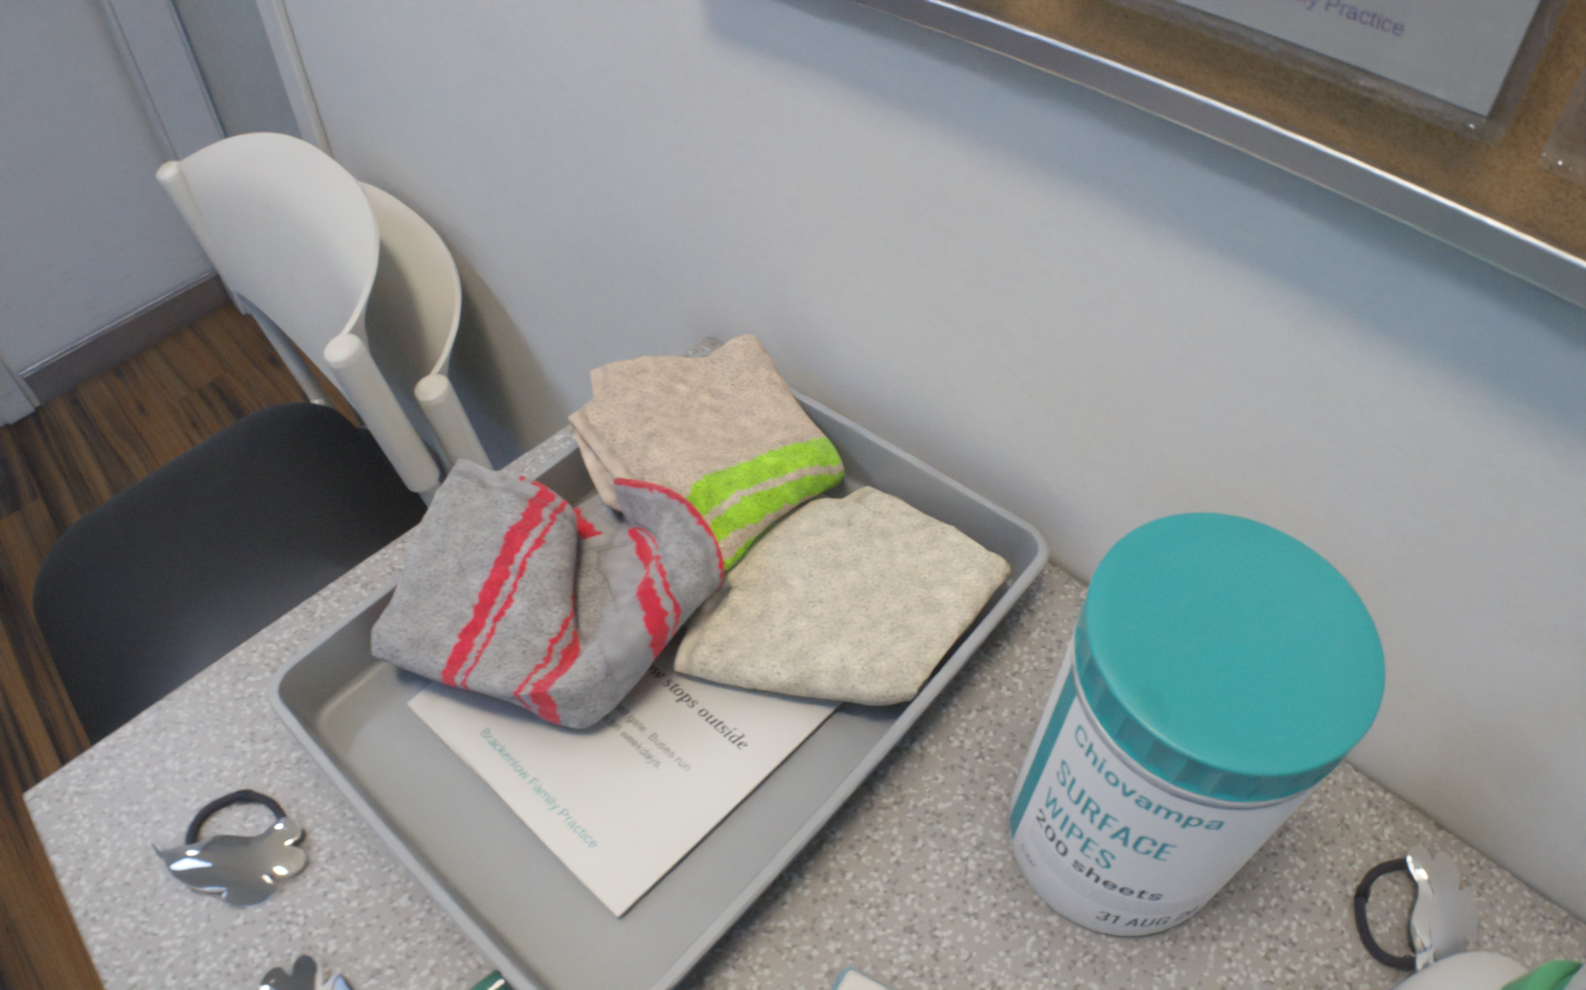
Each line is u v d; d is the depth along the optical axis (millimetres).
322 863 428
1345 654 306
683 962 363
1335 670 302
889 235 503
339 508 1030
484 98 741
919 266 500
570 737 467
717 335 681
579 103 646
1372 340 338
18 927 1221
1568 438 299
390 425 798
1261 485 413
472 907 410
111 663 900
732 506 507
